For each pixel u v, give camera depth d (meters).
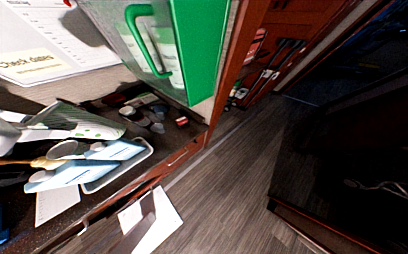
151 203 0.886
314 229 0.540
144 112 0.505
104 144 0.231
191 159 1.149
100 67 0.416
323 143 0.963
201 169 1.077
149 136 0.410
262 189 0.951
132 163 0.337
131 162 0.340
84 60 0.372
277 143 1.268
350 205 0.867
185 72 0.133
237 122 1.508
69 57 0.345
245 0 0.098
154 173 0.492
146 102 0.549
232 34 0.125
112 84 0.499
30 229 0.240
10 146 0.082
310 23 0.683
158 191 0.937
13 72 0.299
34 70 0.319
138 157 0.351
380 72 2.366
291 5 0.680
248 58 0.673
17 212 0.260
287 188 0.954
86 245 0.740
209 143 1.281
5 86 0.313
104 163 0.278
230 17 0.115
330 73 2.388
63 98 0.421
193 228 0.789
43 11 0.262
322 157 1.144
